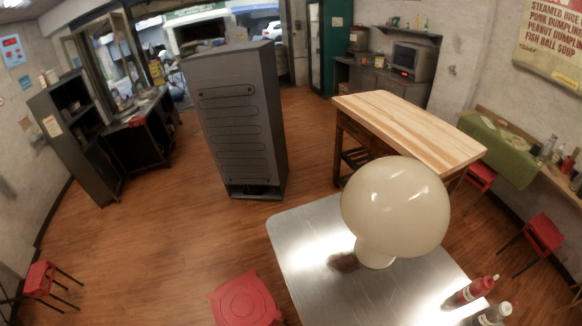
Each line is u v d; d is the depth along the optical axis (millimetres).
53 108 1091
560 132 901
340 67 3197
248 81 1156
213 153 1534
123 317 1069
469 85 1524
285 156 2009
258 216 1800
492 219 1541
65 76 1215
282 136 1829
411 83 1925
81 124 1754
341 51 3258
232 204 1921
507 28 1025
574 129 775
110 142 1875
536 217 982
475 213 1623
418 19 1775
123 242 1586
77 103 1500
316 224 837
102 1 1798
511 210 1490
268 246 1570
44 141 1837
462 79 1572
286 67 4436
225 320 777
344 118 1401
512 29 987
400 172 430
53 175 1980
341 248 746
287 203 1899
